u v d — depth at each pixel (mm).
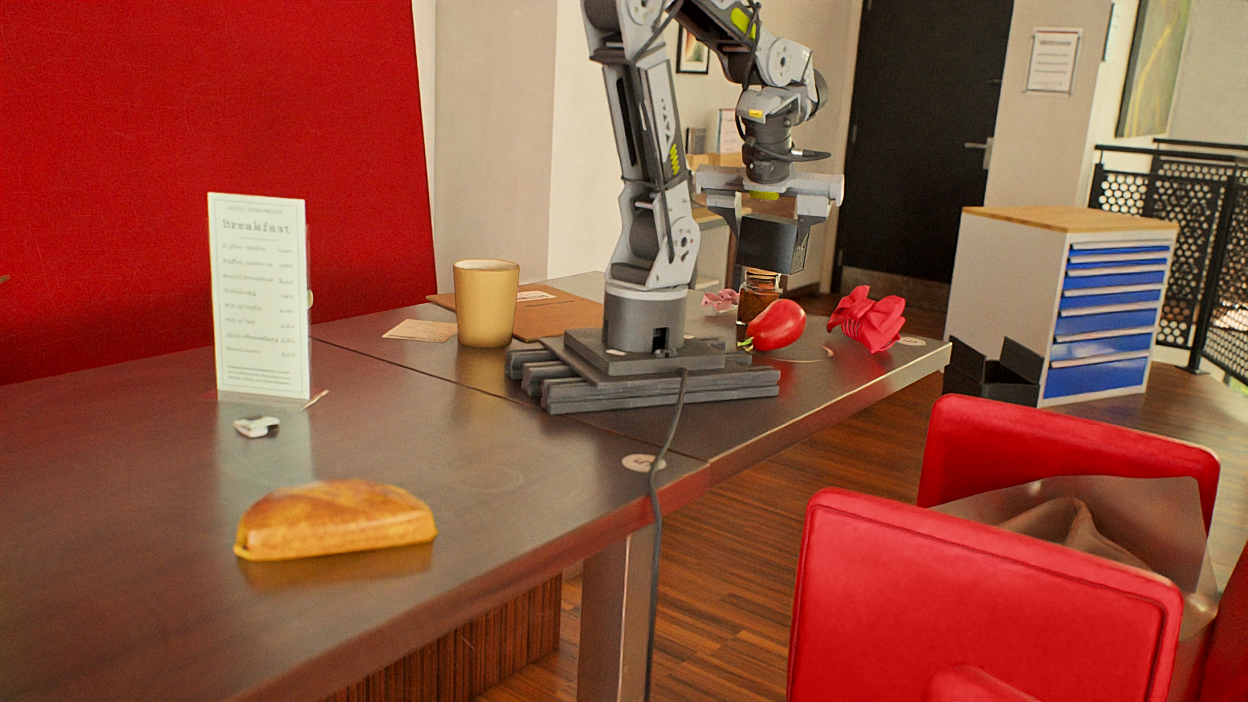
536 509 863
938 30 6220
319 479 898
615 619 1493
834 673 1054
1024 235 4737
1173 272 5529
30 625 654
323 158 2306
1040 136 5617
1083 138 5490
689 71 5253
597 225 2727
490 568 760
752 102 1241
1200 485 1217
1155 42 6044
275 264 1048
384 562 760
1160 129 6673
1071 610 911
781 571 3065
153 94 1989
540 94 2513
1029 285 4736
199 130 2068
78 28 1872
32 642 636
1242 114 6906
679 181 1133
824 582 1040
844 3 6471
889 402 4717
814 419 1165
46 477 871
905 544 985
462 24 2624
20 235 1819
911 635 997
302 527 752
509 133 2596
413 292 2546
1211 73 6969
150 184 1996
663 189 1112
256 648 643
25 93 1809
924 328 6156
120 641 642
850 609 1029
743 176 1324
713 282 5094
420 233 2550
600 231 2742
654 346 1184
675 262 1158
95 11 1894
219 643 646
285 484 884
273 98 2196
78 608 676
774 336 1359
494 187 2661
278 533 748
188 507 830
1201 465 1213
